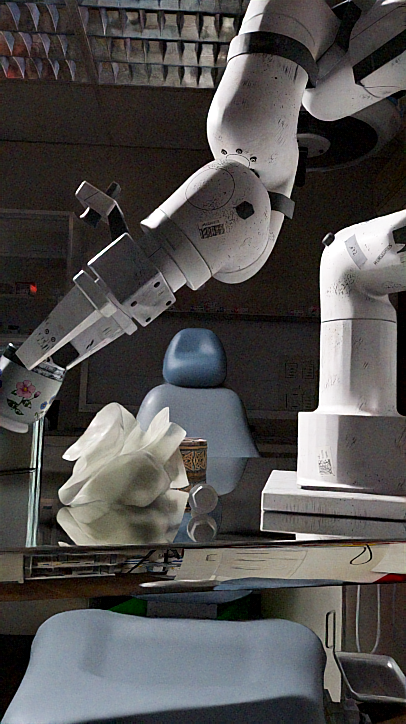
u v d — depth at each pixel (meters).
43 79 2.439
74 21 2.056
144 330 2.859
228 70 0.529
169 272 0.489
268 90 0.502
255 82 0.502
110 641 1.254
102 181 3.029
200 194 0.478
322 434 0.571
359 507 0.516
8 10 2.093
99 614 1.321
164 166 3.044
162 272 0.487
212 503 0.500
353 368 0.581
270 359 2.864
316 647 1.225
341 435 0.558
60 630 1.235
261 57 0.514
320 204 3.050
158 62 2.291
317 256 3.027
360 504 0.516
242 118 0.496
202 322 2.869
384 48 0.528
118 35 2.130
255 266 0.542
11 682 2.183
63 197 3.017
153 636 1.278
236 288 3.003
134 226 3.015
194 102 2.576
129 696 0.955
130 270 0.462
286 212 0.572
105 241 3.005
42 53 2.277
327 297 0.609
